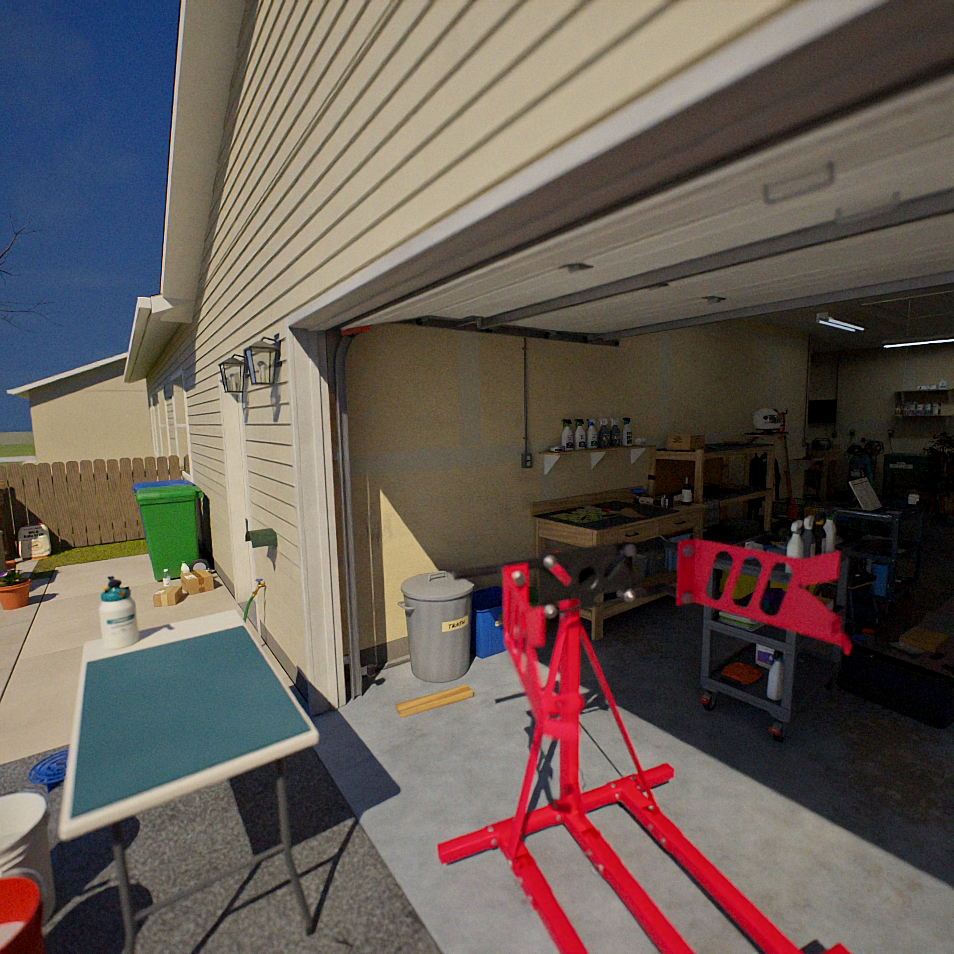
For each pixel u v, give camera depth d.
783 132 0.888
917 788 2.123
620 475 4.720
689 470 5.405
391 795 2.177
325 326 2.464
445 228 1.316
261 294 2.971
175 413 7.636
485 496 3.782
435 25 1.310
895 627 3.724
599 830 1.792
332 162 1.944
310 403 2.622
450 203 1.320
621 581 1.769
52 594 4.847
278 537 3.118
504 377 3.796
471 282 1.845
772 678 2.545
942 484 7.151
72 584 5.147
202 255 4.521
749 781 2.206
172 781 1.249
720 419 5.719
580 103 0.951
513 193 1.094
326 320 2.355
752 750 2.411
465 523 3.693
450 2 1.252
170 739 1.409
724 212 1.467
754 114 0.779
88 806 1.158
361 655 3.280
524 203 1.112
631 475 4.820
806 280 2.272
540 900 1.548
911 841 1.858
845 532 5.715
